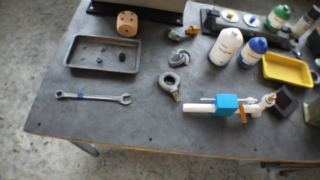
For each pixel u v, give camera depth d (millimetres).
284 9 719
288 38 884
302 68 773
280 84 725
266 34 793
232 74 717
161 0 790
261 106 565
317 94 729
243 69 737
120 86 631
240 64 748
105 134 547
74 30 730
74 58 659
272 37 803
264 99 538
